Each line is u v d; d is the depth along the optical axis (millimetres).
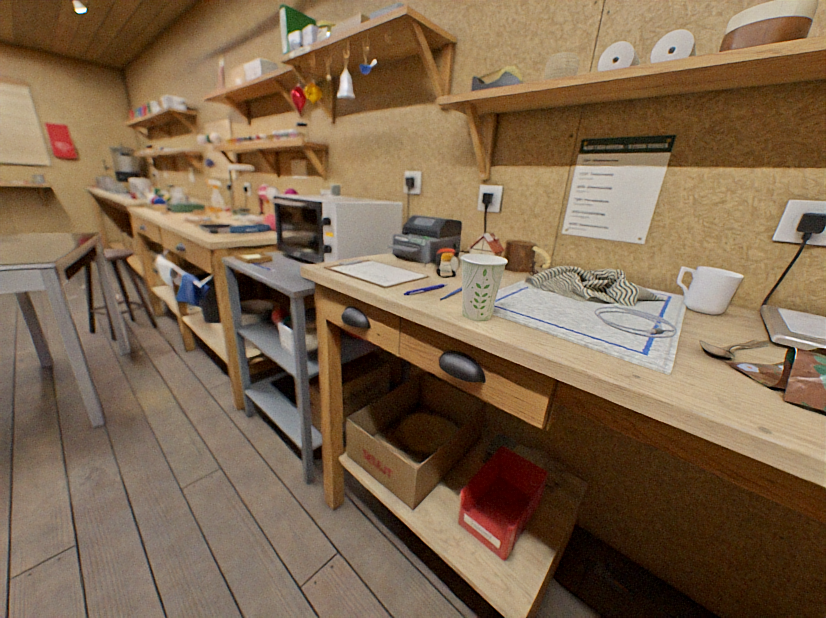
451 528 894
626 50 694
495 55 997
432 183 1254
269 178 2088
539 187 994
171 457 1339
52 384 1740
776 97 653
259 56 1862
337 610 891
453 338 601
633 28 773
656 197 811
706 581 922
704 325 625
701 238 773
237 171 2322
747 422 350
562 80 737
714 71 604
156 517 1102
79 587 907
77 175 3793
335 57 1246
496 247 907
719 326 624
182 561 982
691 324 626
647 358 470
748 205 711
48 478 1217
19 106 3348
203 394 1733
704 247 773
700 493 886
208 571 961
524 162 1008
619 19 787
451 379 626
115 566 960
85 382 1402
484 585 769
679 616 923
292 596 915
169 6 2311
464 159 1142
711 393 400
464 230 1204
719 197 738
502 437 1204
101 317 2555
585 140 886
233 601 897
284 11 1367
